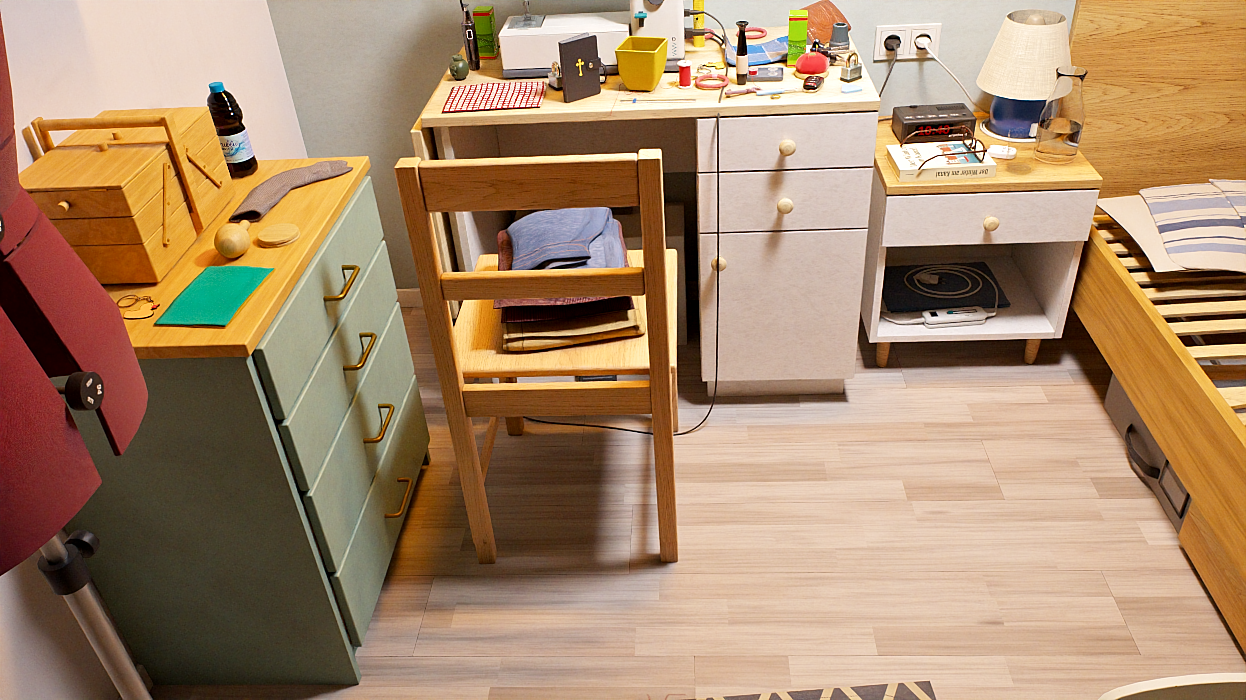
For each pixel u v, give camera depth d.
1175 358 1.783
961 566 1.854
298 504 1.466
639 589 1.852
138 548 1.528
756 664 1.697
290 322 1.412
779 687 1.656
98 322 0.986
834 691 1.639
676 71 2.041
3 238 0.872
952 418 2.218
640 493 2.070
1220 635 1.693
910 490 2.032
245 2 2.179
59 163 1.407
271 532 1.495
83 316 0.962
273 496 1.451
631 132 2.402
